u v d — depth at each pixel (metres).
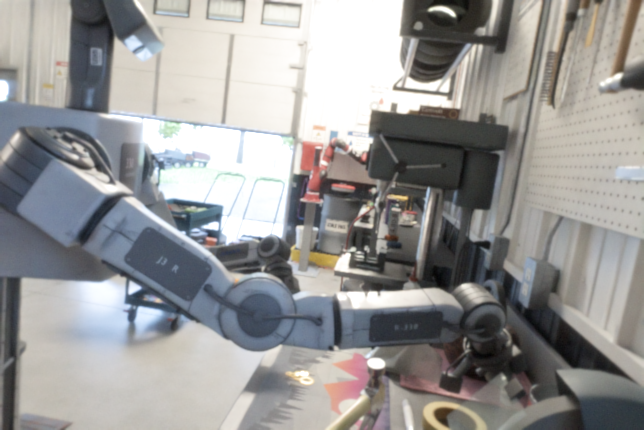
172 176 15.616
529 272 1.095
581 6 1.013
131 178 0.761
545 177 1.157
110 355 2.672
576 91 1.041
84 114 0.635
